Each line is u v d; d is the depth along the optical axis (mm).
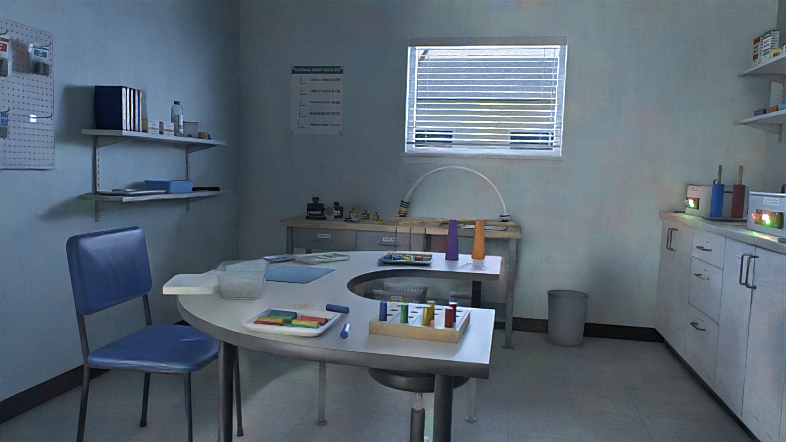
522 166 4122
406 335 1346
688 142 3911
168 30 3549
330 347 1259
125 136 2932
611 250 4059
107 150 3065
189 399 2014
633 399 2991
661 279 3920
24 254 2571
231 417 1673
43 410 2636
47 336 2723
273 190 4505
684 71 3882
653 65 3915
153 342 2188
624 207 4021
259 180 4521
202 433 2460
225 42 4248
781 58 3130
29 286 2606
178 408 2703
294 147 4446
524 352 3720
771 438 2233
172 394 2864
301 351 1268
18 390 2575
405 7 4202
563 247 4120
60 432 2429
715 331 2876
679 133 3917
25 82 2503
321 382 2562
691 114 3894
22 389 2596
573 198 4081
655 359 3663
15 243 2521
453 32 4151
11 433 2407
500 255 4209
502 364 3472
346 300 1712
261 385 3018
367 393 2956
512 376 3272
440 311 1488
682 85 3891
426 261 2465
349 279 2037
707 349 2976
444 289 4308
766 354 2310
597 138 4020
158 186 3289
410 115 4271
